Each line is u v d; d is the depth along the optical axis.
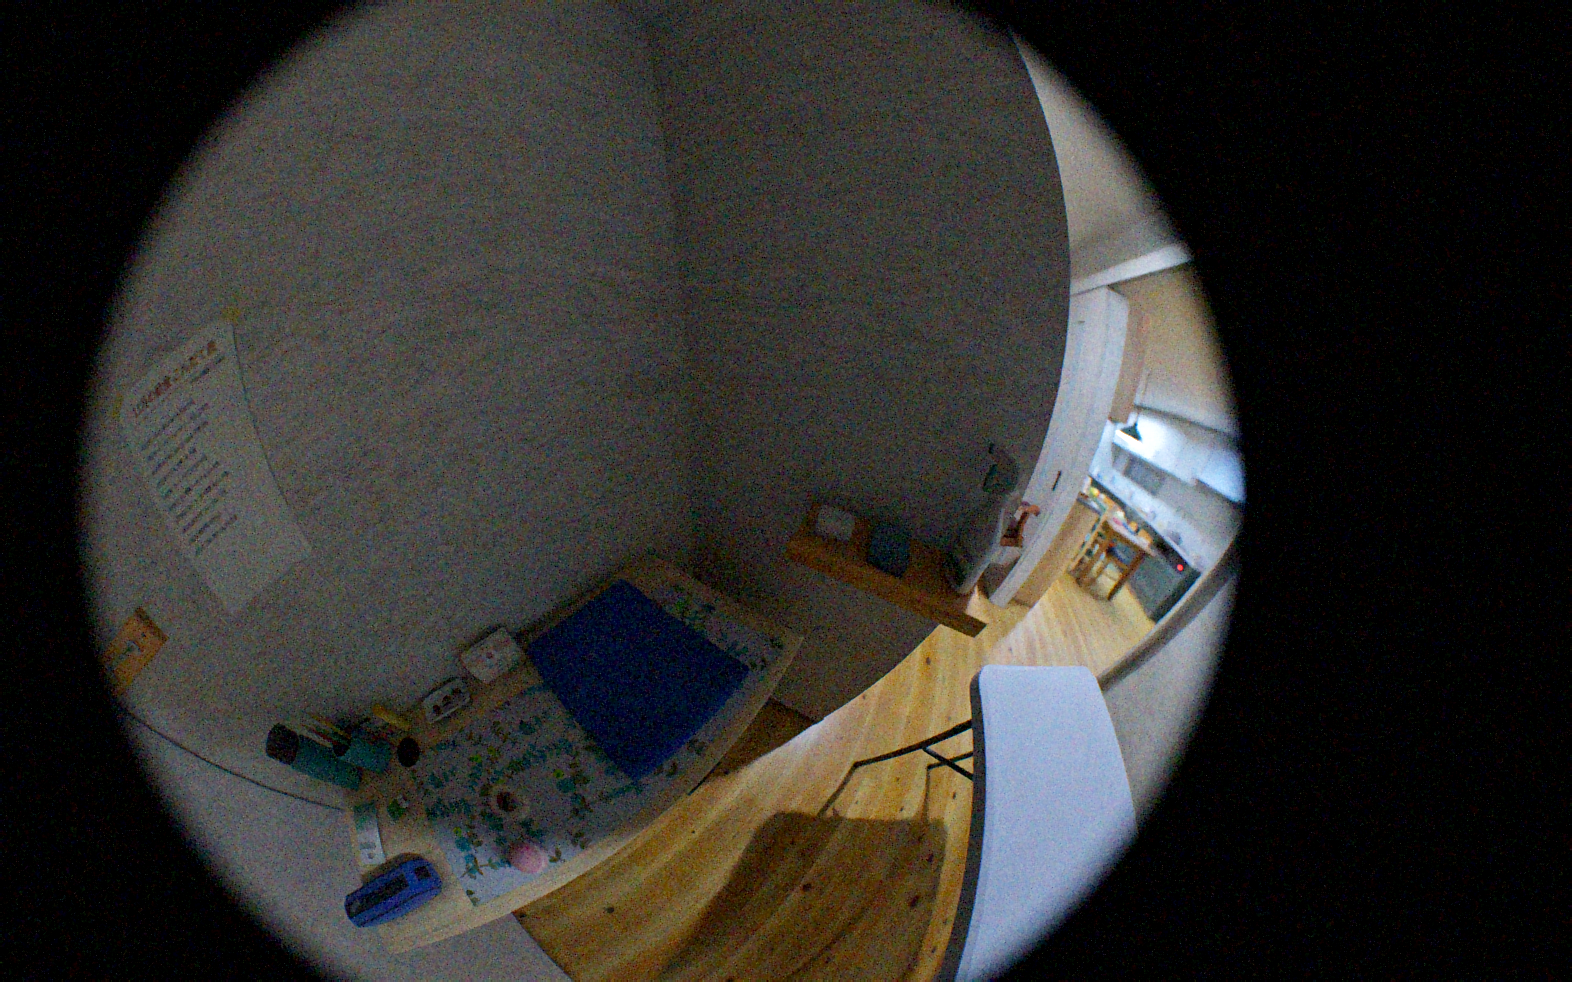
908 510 0.311
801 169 0.145
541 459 0.358
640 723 0.263
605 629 0.401
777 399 0.416
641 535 0.577
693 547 0.765
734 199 0.246
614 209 0.256
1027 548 0.466
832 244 0.208
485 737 0.234
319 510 0.128
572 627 0.399
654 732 0.246
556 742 0.250
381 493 0.195
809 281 0.270
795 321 0.324
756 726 0.735
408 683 0.236
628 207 0.267
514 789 0.164
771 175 0.179
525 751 0.229
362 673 0.169
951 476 0.233
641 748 0.225
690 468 0.633
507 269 0.213
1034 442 0.097
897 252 0.149
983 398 0.153
